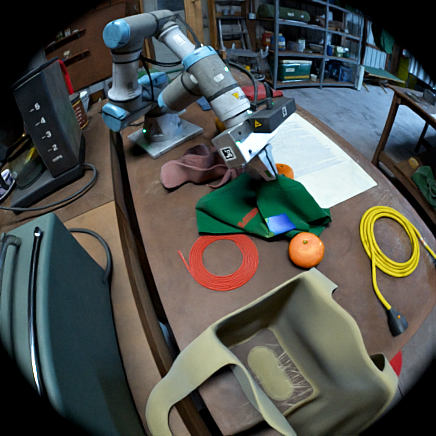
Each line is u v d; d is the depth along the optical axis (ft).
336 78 9.971
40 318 0.427
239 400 0.949
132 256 1.358
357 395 0.536
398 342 1.000
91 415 0.377
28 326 0.379
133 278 1.160
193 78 1.090
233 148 1.143
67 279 0.638
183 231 1.621
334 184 1.831
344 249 1.466
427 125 5.408
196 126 2.354
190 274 1.427
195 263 1.460
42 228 0.608
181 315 1.269
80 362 0.500
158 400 0.680
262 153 1.283
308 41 9.103
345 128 7.235
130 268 1.184
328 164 1.989
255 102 1.168
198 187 1.867
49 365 0.355
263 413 0.394
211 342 0.523
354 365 0.488
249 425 0.844
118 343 0.866
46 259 0.547
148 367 0.806
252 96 2.825
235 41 8.173
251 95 2.836
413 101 3.250
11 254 0.546
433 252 1.295
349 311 1.202
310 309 0.649
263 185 1.472
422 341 2.801
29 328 0.377
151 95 1.775
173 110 1.376
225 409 0.918
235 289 1.356
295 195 1.410
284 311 0.916
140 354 0.841
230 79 1.084
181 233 1.612
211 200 1.556
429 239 1.430
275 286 1.352
